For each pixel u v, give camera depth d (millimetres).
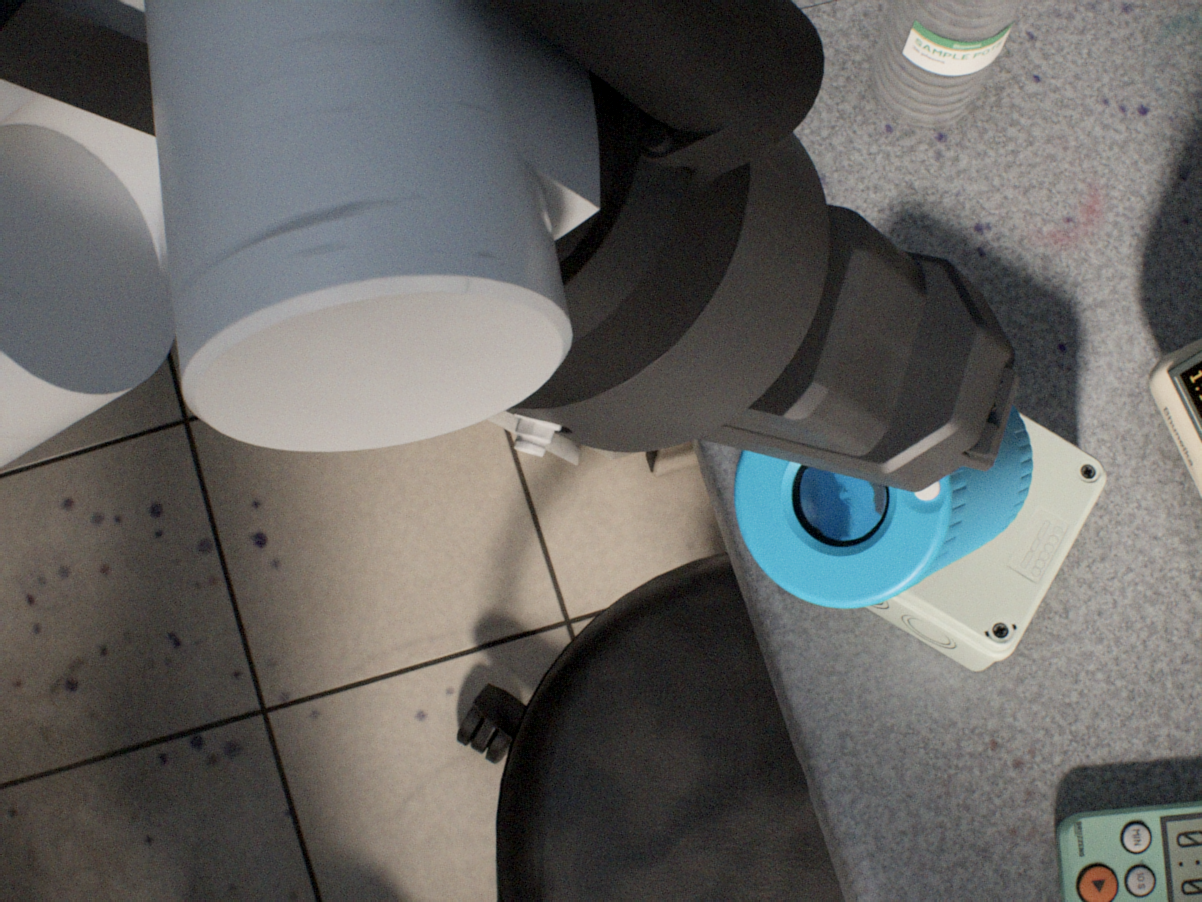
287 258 296
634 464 1914
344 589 1866
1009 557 902
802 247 412
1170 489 974
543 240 318
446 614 1864
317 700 1835
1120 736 937
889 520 536
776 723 1224
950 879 914
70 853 1781
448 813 1810
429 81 310
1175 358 938
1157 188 1022
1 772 1800
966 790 926
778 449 485
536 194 322
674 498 1906
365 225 296
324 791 1810
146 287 400
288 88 305
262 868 1787
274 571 1868
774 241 401
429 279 296
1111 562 962
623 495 1905
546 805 1208
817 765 931
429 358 319
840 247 441
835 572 543
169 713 1824
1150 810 910
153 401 1911
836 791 925
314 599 1862
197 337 305
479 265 301
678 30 328
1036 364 990
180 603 1855
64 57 365
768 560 550
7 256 371
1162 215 1017
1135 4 1054
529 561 1882
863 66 1034
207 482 1890
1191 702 943
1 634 1838
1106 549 964
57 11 355
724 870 1196
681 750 1216
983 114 1029
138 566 1863
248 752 1817
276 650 1846
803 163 422
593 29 320
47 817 1790
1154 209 1018
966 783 927
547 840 1201
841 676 940
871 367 453
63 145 395
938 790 926
